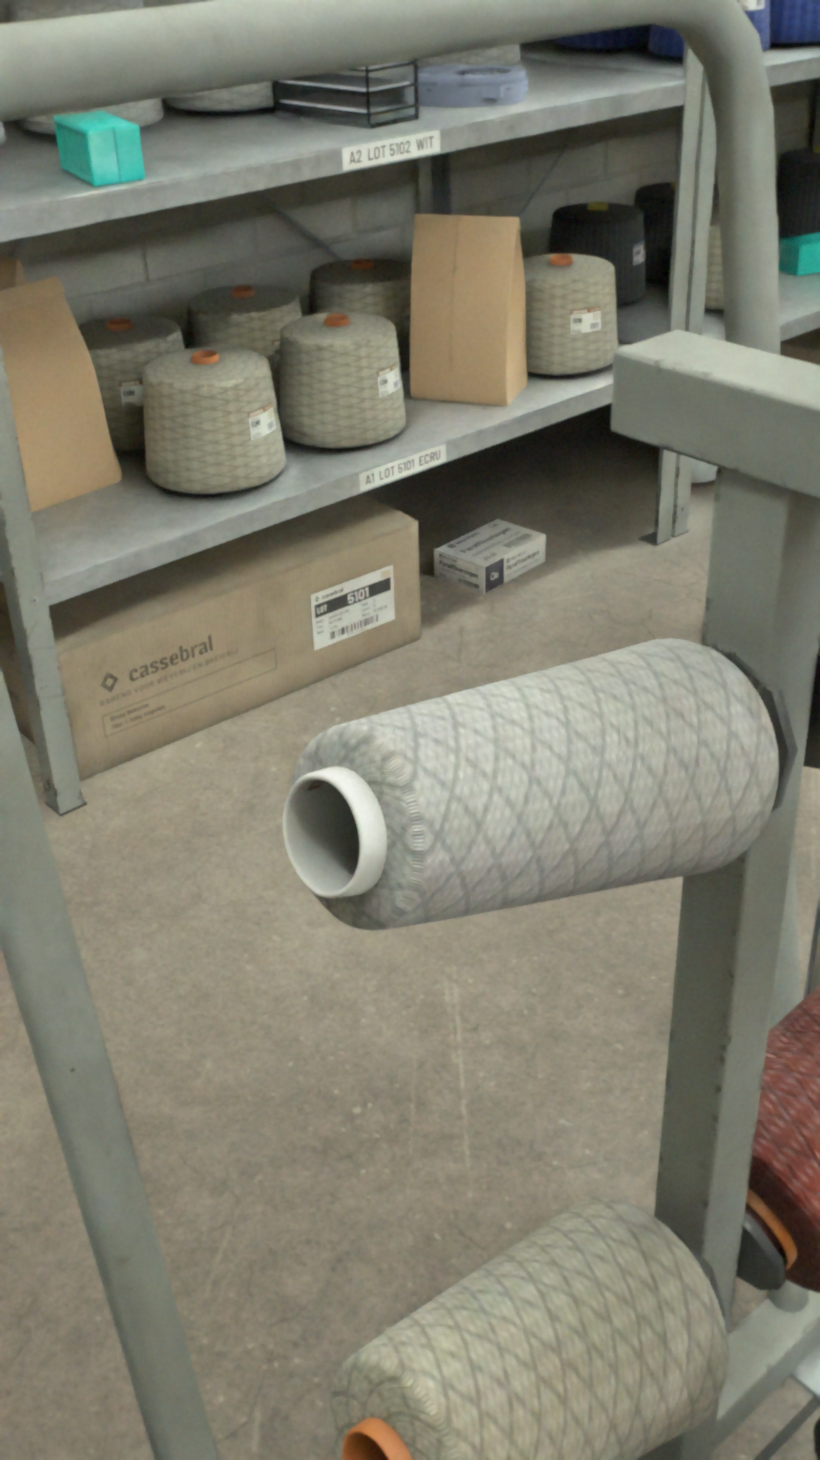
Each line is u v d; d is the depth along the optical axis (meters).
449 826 0.388
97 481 1.950
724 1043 0.586
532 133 1.961
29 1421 1.149
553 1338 0.577
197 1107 1.428
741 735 0.464
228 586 1.967
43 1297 1.246
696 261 2.285
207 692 2.009
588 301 2.222
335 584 2.083
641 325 2.521
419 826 0.383
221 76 0.500
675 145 3.065
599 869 0.436
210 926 1.665
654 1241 0.629
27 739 2.027
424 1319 0.583
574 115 2.000
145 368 1.897
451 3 0.550
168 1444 0.638
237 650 2.015
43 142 1.848
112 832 1.830
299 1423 1.140
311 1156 1.370
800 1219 0.665
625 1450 0.589
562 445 2.926
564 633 2.243
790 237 3.018
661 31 2.251
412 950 1.618
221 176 1.671
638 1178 1.336
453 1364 0.556
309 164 1.744
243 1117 1.415
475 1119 1.403
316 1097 1.434
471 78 1.955
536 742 0.415
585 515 2.625
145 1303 0.605
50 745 1.809
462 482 2.776
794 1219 0.669
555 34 0.599
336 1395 0.581
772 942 0.576
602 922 1.649
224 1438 1.131
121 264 2.313
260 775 1.930
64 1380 1.178
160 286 2.375
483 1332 0.572
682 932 0.580
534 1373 0.564
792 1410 1.136
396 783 0.386
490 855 0.399
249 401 1.865
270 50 0.506
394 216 2.640
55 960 0.536
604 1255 0.617
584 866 0.429
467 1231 1.291
